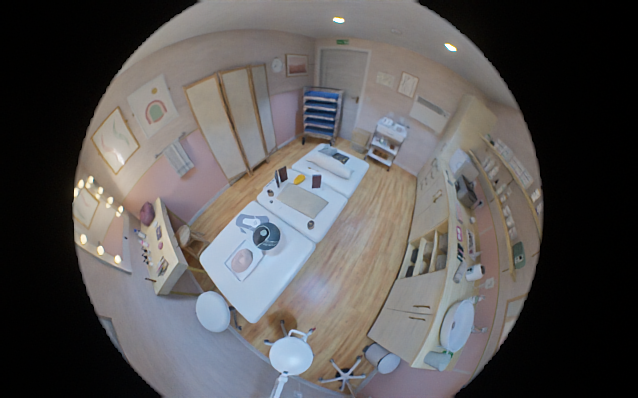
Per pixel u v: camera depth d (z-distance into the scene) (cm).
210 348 49.7
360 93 183.3
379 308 111.5
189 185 135.7
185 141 101.8
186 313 63.3
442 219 88.7
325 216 103.0
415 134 170.7
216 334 70.5
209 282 122.5
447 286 47.6
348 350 87.8
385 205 184.2
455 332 25.9
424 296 62.9
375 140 210.6
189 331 48.9
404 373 37.3
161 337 22.6
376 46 86.7
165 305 48.5
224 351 57.1
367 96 175.8
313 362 81.2
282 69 136.3
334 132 238.6
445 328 28.6
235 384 29.5
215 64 66.5
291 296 122.6
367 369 69.8
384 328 77.2
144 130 48.7
